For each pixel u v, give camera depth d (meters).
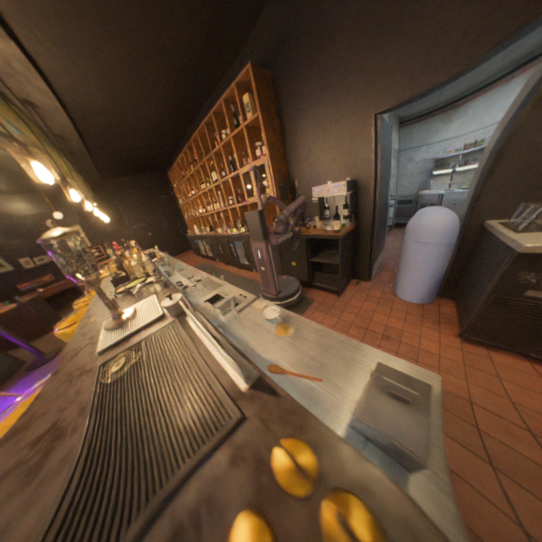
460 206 2.598
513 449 0.625
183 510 0.160
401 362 0.492
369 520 0.129
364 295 1.906
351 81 1.222
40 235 3.778
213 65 1.838
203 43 1.531
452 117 2.462
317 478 0.164
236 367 0.265
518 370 0.830
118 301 0.876
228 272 3.640
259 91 1.605
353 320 1.611
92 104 1.859
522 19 0.753
